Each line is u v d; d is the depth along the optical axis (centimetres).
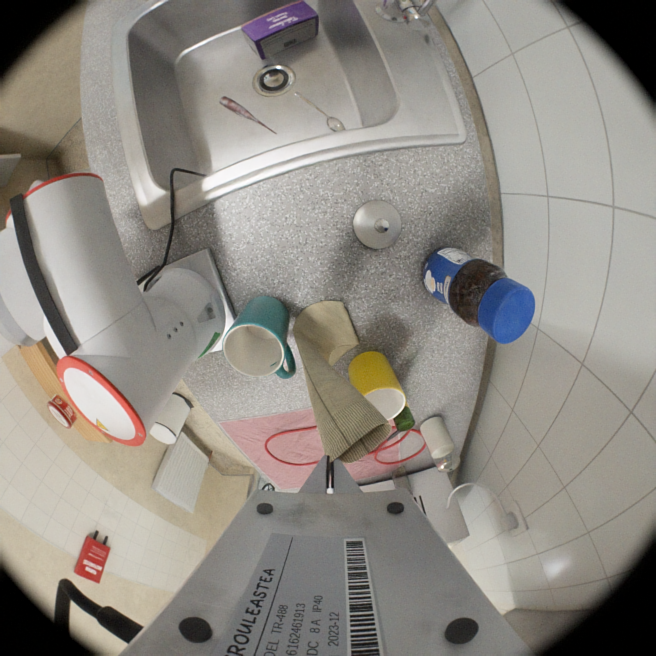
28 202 6.9
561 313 20.8
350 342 37.0
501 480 37.9
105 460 93.9
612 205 8.6
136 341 17.1
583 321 16.8
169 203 26.8
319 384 22.6
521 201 22.6
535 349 27.5
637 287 8.0
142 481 115.3
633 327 9.1
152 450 138.5
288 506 6.8
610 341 12.6
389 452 54.6
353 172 26.5
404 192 27.6
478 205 27.8
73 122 54.8
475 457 53.2
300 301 34.8
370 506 6.6
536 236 22.2
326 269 32.6
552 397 23.6
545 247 21.1
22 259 7.5
